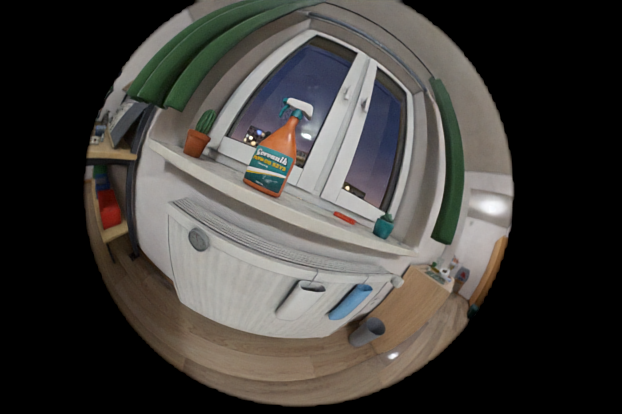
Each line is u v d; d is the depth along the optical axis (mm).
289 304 240
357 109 502
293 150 279
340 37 399
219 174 235
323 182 538
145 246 282
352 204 547
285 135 274
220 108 422
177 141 296
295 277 272
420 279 395
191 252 225
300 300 237
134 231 252
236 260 249
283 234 393
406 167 587
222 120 423
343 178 526
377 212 577
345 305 279
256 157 272
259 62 408
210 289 245
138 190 258
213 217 304
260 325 294
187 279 227
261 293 269
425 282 342
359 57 460
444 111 255
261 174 269
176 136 291
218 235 242
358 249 447
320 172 509
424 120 484
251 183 271
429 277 344
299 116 280
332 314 291
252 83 416
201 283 237
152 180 283
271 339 343
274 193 278
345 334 449
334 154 532
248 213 370
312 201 540
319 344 355
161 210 307
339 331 486
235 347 194
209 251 233
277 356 218
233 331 301
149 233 292
